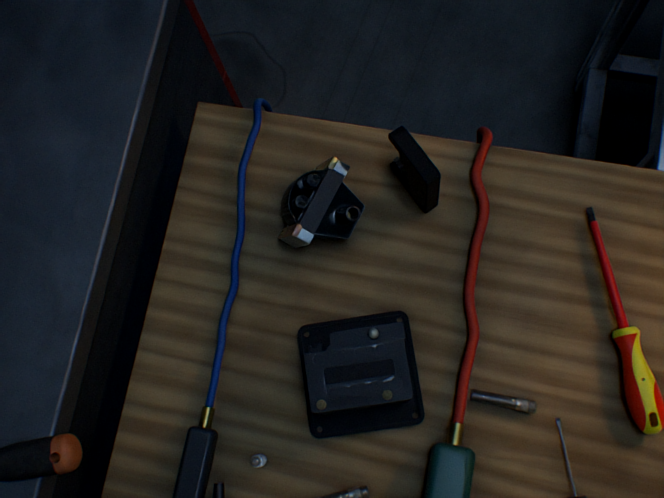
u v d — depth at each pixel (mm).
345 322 771
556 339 759
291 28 1749
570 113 1647
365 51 1720
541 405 746
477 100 1672
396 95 1690
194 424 770
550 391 748
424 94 1685
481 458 740
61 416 690
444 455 712
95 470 819
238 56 1744
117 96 749
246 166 814
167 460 765
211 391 760
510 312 769
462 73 1689
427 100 1681
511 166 803
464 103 1673
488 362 760
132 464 767
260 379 775
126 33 764
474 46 1701
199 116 846
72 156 739
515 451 739
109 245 730
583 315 762
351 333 703
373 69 1709
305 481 749
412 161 712
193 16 888
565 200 790
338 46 1729
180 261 810
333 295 788
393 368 693
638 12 1309
